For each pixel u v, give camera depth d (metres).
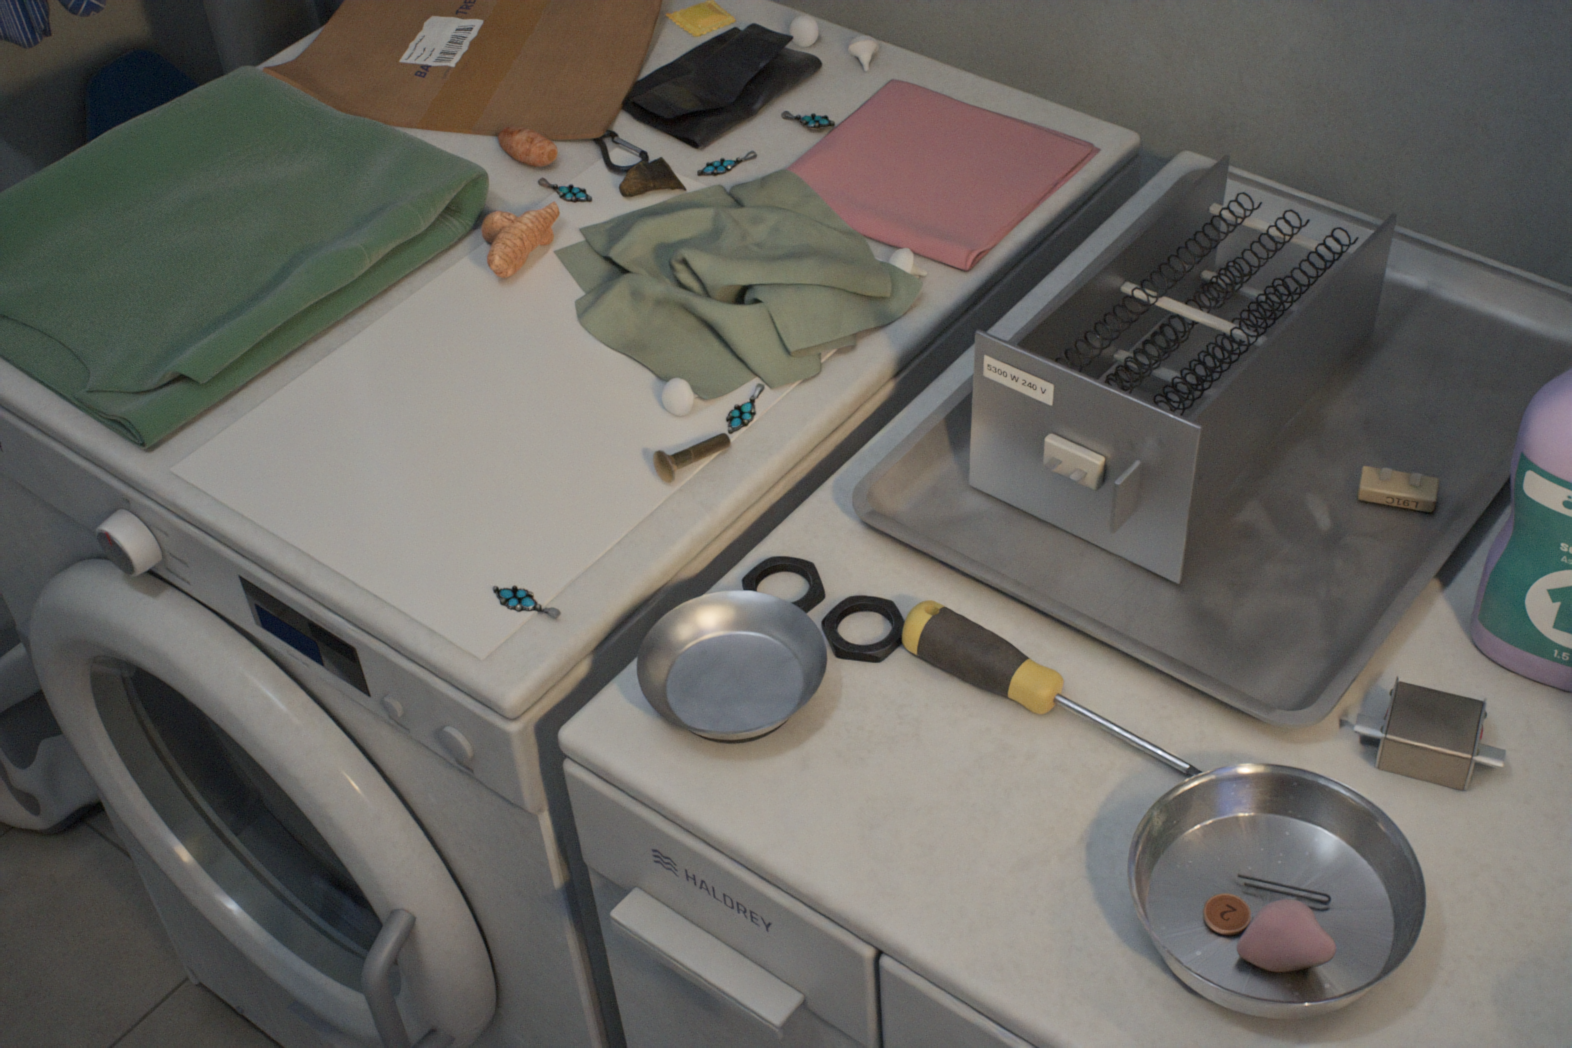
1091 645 1.220
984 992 1.056
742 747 1.180
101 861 2.352
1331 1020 1.031
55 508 1.538
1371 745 1.154
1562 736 1.151
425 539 1.315
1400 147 1.641
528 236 1.497
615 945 1.344
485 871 1.416
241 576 1.360
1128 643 1.186
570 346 1.447
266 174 1.594
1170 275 1.400
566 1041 1.521
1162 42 1.730
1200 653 1.209
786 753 1.175
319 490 1.354
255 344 1.438
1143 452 1.202
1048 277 1.477
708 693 1.196
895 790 1.151
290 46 1.768
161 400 1.397
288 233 1.536
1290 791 1.099
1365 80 1.625
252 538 1.330
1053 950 1.070
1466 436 1.329
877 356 1.423
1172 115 1.769
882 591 1.262
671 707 1.190
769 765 1.169
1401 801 1.125
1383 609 1.211
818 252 1.473
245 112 1.640
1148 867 1.082
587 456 1.363
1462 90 1.574
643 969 1.338
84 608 1.493
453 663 1.241
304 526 1.330
